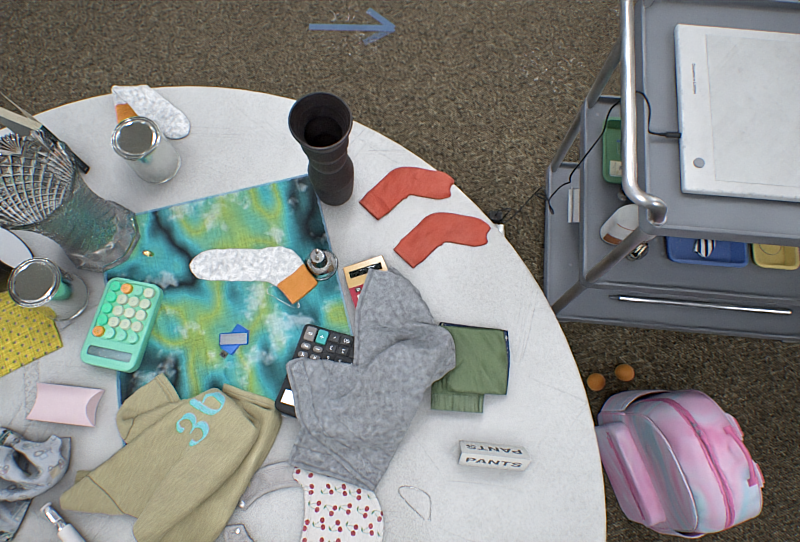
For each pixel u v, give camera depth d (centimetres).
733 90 107.6
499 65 210.1
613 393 178.3
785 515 168.8
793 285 135.8
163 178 115.9
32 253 111.4
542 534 99.2
